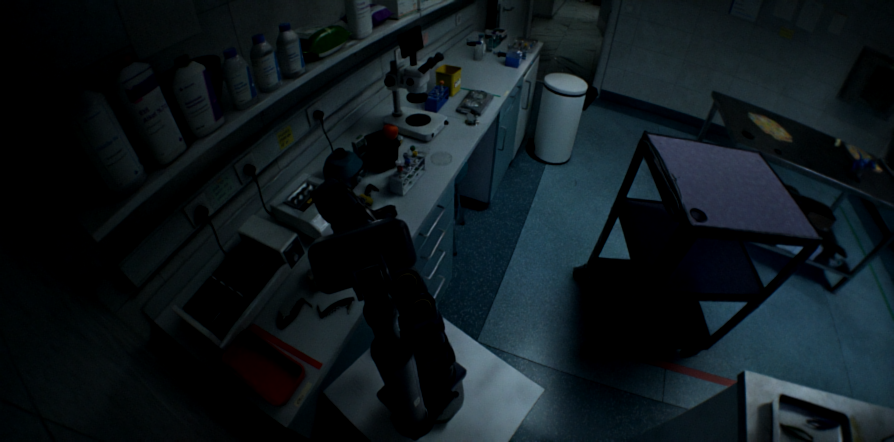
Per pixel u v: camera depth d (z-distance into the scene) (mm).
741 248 1404
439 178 1378
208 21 825
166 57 748
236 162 1051
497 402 859
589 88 2516
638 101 3685
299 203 1140
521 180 2774
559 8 7103
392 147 1347
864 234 2313
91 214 531
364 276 294
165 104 594
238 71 734
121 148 526
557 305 1979
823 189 2806
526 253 2256
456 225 2429
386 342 363
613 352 1752
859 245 2215
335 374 949
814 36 2299
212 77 724
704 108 3359
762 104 2988
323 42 983
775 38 2529
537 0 6277
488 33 2579
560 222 2452
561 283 2088
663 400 1533
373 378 904
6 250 286
